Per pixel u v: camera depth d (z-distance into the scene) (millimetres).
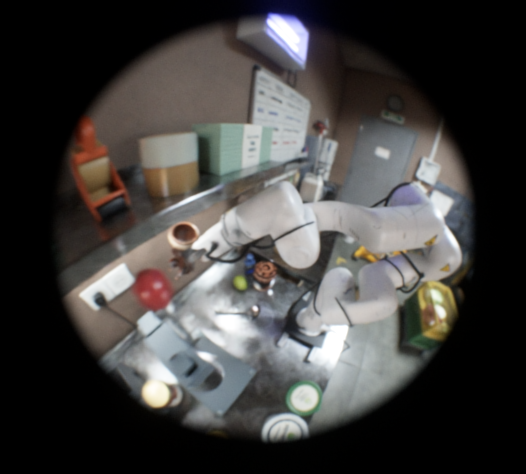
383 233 214
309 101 956
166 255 509
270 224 257
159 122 309
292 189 253
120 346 347
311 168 1708
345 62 1399
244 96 501
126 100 209
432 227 179
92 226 148
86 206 187
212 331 531
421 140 1488
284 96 685
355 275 1928
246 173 353
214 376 267
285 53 412
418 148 1575
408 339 988
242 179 327
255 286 723
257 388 373
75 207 180
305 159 1165
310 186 1431
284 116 775
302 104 891
